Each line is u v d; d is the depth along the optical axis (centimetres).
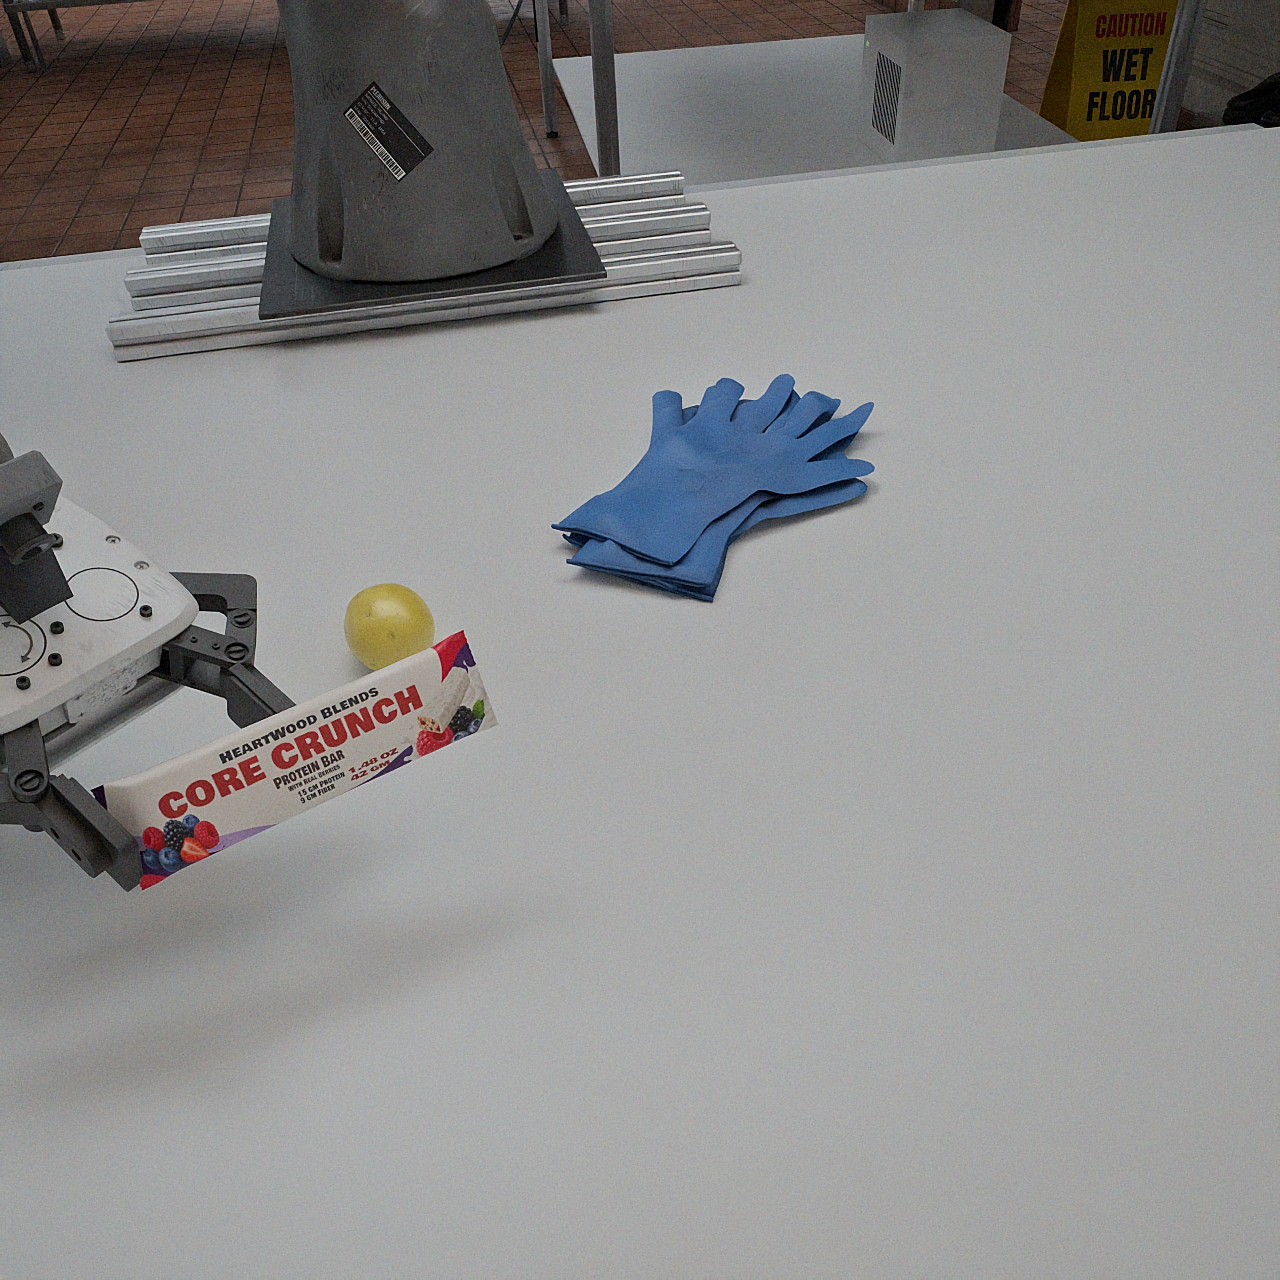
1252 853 49.9
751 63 352.7
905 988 45.4
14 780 40.1
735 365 88.2
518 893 49.7
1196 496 71.6
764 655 61.4
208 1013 45.7
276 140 389.4
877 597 64.9
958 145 265.9
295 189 96.6
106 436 83.3
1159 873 49.2
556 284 96.4
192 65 479.7
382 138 89.2
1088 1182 39.2
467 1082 43.0
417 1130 41.6
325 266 95.2
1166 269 99.1
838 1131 41.0
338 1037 44.7
